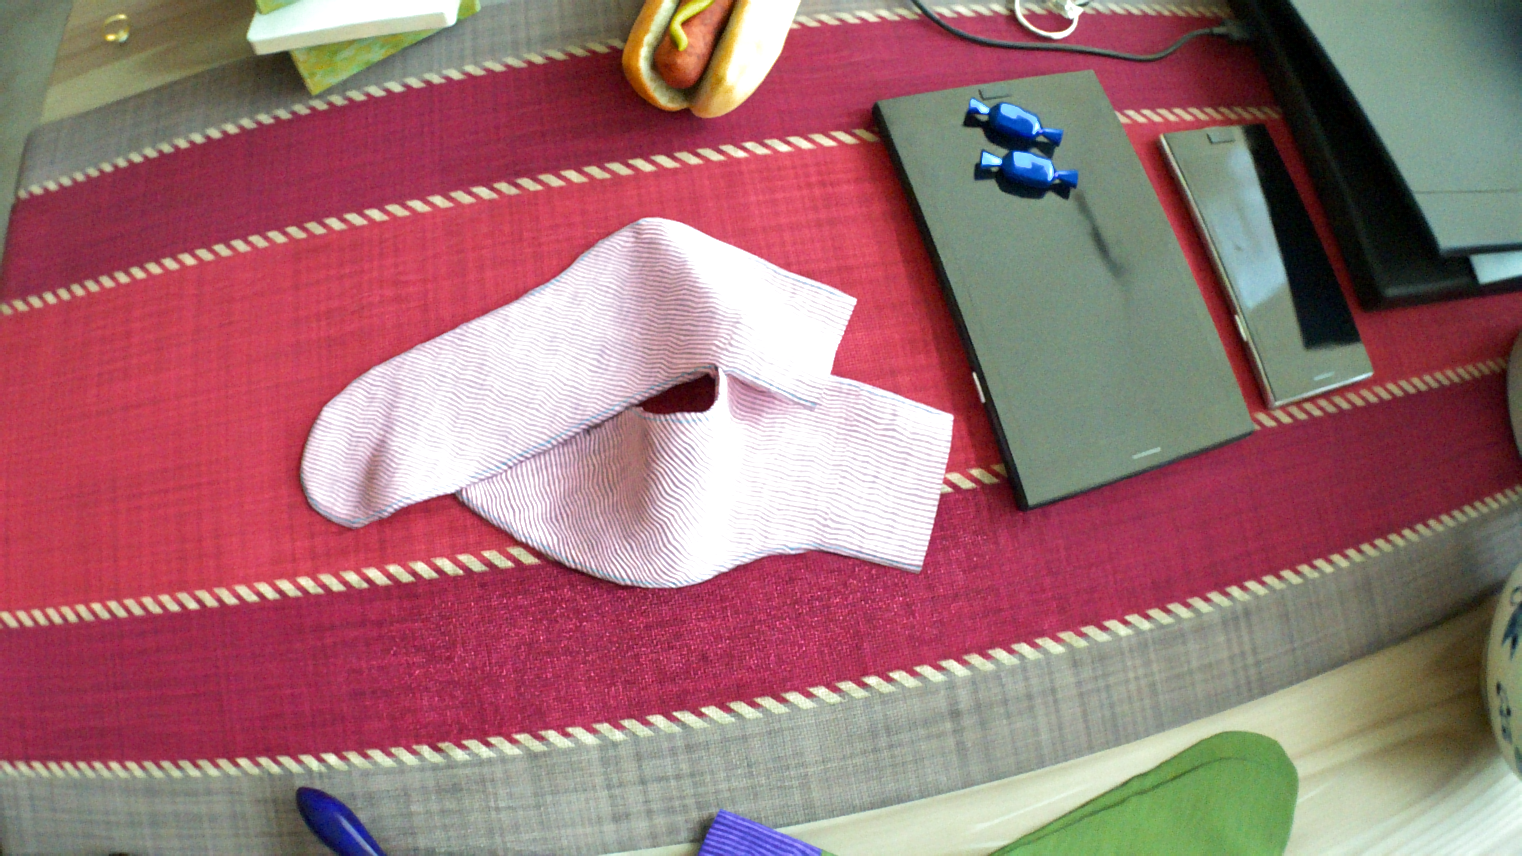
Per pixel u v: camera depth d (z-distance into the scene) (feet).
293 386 1.227
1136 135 1.401
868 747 1.114
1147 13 1.486
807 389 1.168
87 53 1.414
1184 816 1.082
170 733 1.072
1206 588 1.186
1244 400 1.272
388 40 1.334
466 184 1.327
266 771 1.068
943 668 1.147
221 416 1.210
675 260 1.249
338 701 1.104
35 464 1.172
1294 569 1.196
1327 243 1.364
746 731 1.117
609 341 1.248
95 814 1.022
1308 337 1.274
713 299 1.212
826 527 1.185
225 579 1.142
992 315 1.253
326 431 1.198
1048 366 1.235
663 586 1.151
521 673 1.129
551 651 1.139
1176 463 1.239
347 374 1.235
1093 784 1.110
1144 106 1.421
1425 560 1.202
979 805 1.101
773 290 1.277
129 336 1.241
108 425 1.197
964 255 1.279
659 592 1.166
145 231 1.295
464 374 1.218
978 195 1.309
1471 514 1.229
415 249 1.294
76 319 1.246
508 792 1.081
